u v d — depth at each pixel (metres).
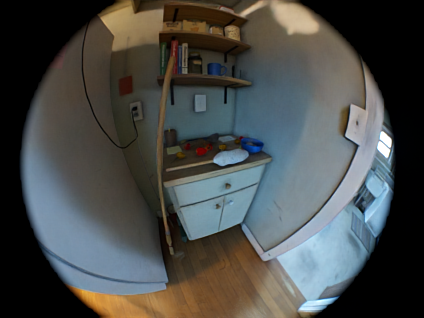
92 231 0.165
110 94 0.400
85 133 0.221
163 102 0.300
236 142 0.677
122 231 0.350
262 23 0.168
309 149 0.320
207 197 0.540
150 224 0.774
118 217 0.367
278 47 0.228
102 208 0.272
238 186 0.588
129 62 0.338
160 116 0.321
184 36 0.275
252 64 0.440
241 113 0.715
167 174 0.413
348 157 0.147
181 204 0.501
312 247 0.556
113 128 0.463
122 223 0.381
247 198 0.712
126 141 0.609
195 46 0.399
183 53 0.340
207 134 0.815
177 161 0.501
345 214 0.629
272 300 0.236
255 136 0.643
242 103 0.671
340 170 0.186
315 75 0.168
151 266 0.423
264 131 0.560
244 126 0.724
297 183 0.402
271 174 0.572
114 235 0.276
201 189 0.493
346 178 0.153
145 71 0.424
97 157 0.306
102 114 0.332
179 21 0.243
